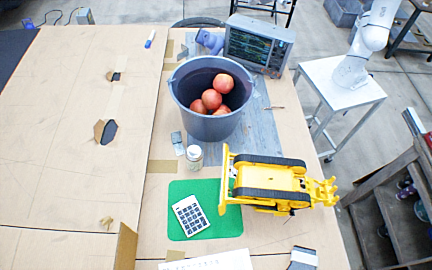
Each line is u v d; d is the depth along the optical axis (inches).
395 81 106.63
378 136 89.20
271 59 46.24
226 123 36.86
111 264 28.97
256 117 44.87
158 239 32.87
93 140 37.93
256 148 41.37
